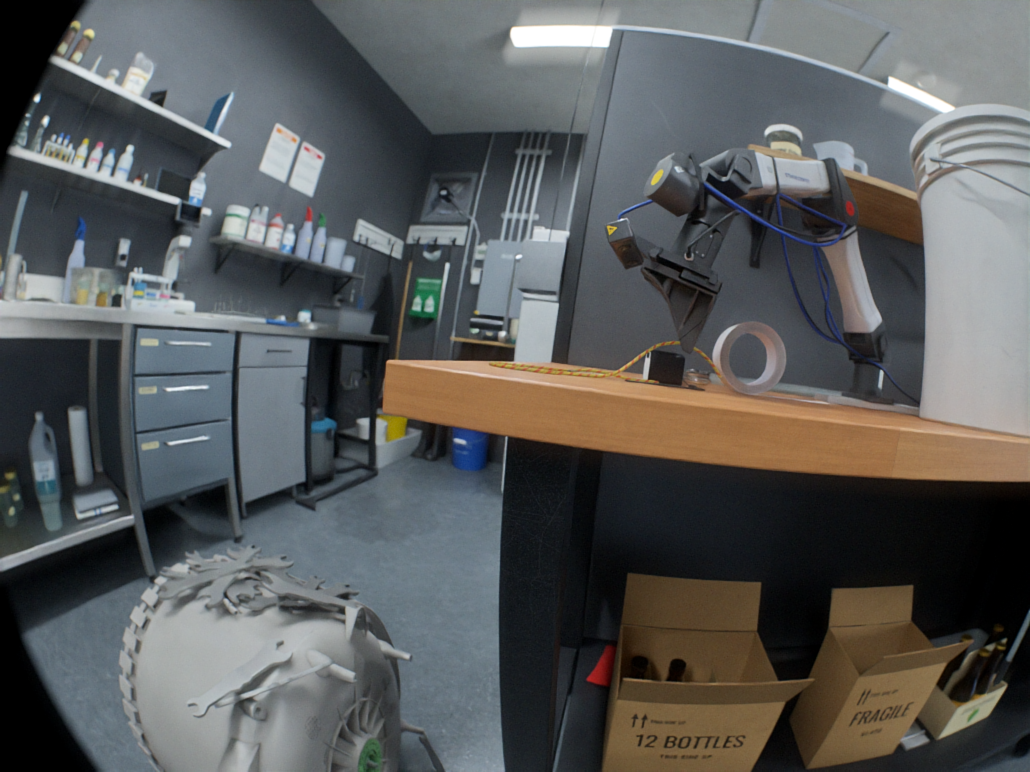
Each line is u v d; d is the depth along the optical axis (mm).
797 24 1489
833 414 367
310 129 1667
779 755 549
